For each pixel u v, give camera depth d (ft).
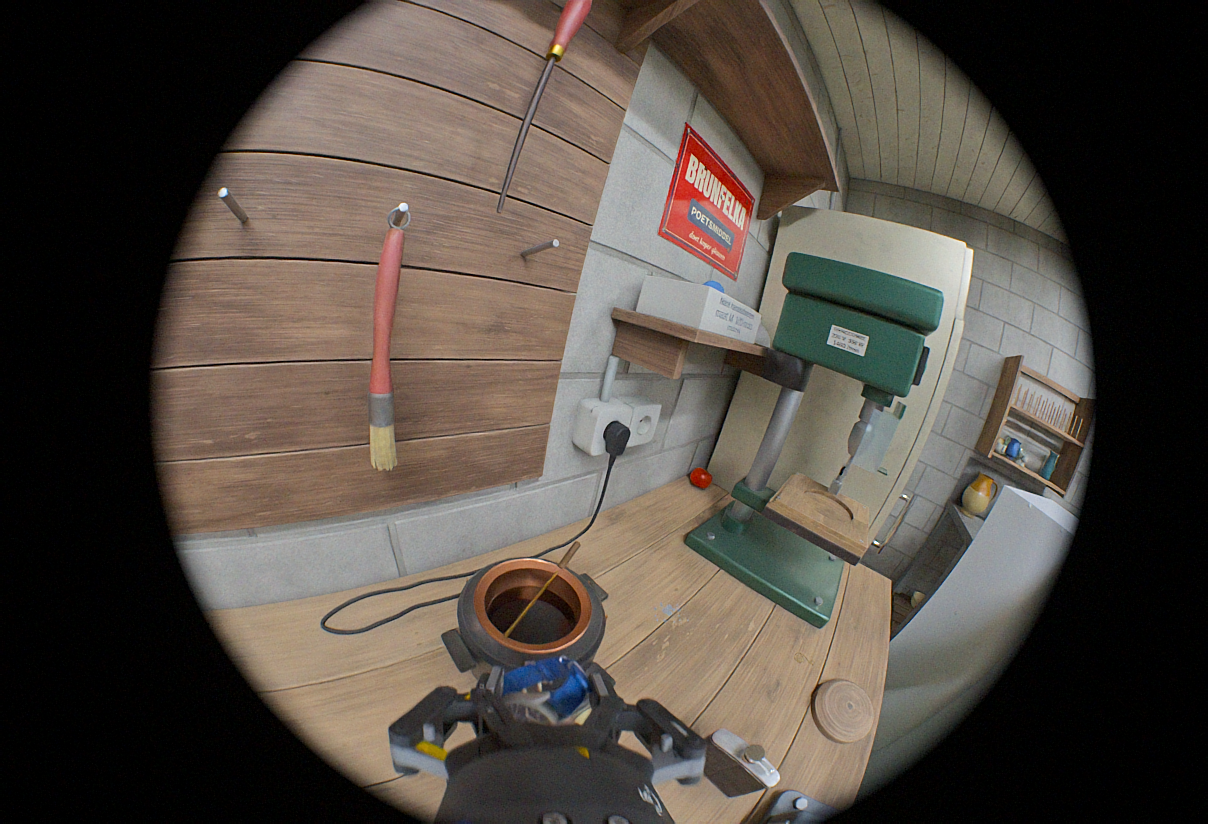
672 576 1.738
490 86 0.675
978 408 3.554
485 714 0.283
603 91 0.944
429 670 0.809
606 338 1.655
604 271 1.472
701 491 2.841
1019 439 2.856
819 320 1.581
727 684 1.035
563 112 0.895
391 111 0.524
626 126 1.182
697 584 1.699
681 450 2.809
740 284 2.507
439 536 1.305
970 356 3.637
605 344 1.667
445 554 1.361
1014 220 2.371
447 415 1.094
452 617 1.098
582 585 1.055
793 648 1.240
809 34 1.804
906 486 4.621
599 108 0.977
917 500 4.425
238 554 0.540
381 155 0.580
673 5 0.617
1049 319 2.193
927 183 3.443
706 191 1.745
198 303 0.319
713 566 1.880
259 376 0.538
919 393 1.788
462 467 1.216
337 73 0.334
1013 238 2.503
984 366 3.428
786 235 2.450
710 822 0.389
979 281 3.293
